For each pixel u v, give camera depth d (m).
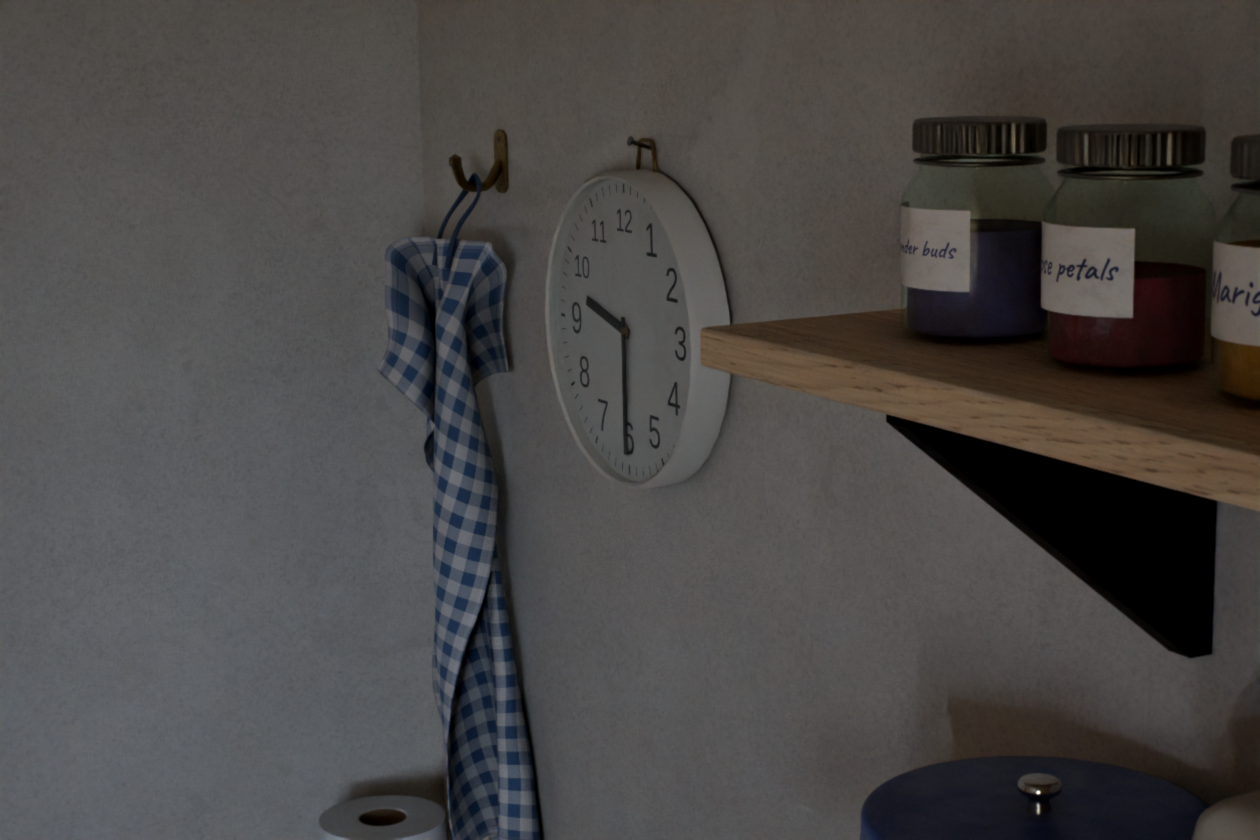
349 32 1.889
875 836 1.020
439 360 1.773
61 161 1.789
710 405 1.487
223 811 1.944
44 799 1.864
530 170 1.745
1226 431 0.786
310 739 1.973
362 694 1.991
